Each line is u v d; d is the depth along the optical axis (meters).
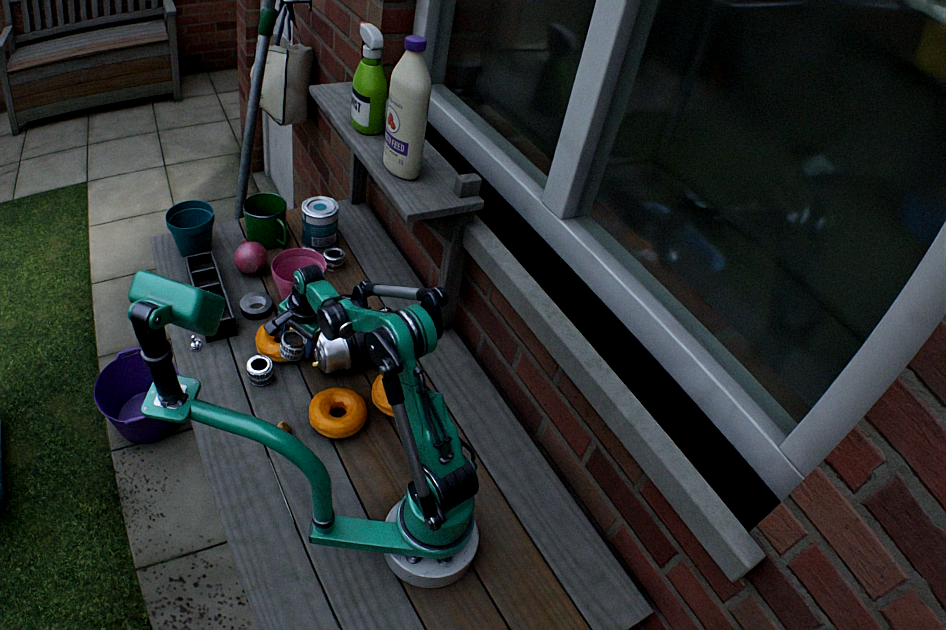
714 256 2.051
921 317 0.492
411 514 0.747
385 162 1.018
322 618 0.759
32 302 2.115
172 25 3.190
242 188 1.684
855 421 0.585
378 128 1.103
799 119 1.870
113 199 2.699
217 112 3.506
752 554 0.642
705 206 2.322
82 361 1.968
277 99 1.673
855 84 1.633
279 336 1.028
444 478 0.701
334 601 0.781
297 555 0.822
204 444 0.927
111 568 1.454
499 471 0.994
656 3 0.762
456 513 0.741
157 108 3.456
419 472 0.654
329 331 0.822
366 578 0.816
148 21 3.455
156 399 0.625
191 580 1.500
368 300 1.249
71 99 3.124
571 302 0.932
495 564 0.867
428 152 1.093
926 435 0.437
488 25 1.696
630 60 0.816
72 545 1.469
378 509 0.904
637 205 2.215
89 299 2.195
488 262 1.004
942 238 0.453
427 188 0.999
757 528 0.650
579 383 0.856
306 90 1.701
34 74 2.867
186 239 1.193
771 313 1.860
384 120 1.112
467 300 1.182
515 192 1.084
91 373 1.940
